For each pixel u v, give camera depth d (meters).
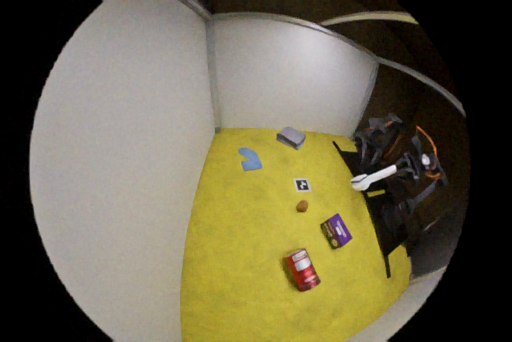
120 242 0.127
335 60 0.538
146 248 0.198
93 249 0.057
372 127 0.356
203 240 0.425
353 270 0.297
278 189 0.604
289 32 0.450
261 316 0.223
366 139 0.384
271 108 0.865
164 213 0.308
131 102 0.166
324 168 0.708
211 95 0.743
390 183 1.520
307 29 0.412
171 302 0.190
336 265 0.335
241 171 0.678
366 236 0.393
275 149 0.813
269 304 0.259
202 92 0.588
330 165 0.728
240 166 0.702
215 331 0.161
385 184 0.576
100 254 0.068
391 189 1.420
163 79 0.255
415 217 0.870
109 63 0.070
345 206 0.524
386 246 0.301
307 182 0.634
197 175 0.603
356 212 0.493
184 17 0.199
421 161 0.143
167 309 0.154
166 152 0.334
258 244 0.427
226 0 0.431
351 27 0.467
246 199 0.564
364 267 0.289
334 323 0.137
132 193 0.191
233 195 0.576
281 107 0.857
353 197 0.558
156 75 0.220
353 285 0.246
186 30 0.257
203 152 0.691
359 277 0.264
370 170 0.608
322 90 0.728
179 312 0.193
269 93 0.780
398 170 0.249
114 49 0.062
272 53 0.571
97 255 0.060
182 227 0.408
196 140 0.579
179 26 0.208
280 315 0.221
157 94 0.249
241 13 0.345
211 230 0.457
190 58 0.371
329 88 0.707
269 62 0.617
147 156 0.247
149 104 0.228
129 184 0.185
